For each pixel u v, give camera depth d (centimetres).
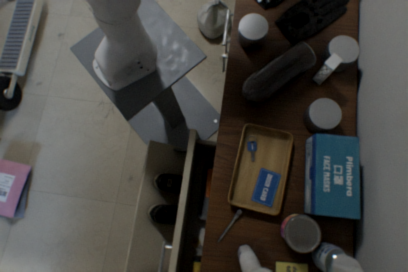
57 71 180.6
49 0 193.0
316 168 61.7
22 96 177.7
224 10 164.4
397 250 51.2
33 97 177.2
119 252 154.1
